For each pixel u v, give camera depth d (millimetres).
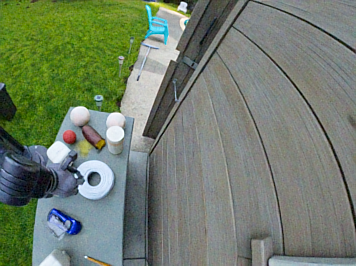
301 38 143
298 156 163
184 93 689
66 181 242
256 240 171
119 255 407
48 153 378
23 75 1188
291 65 176
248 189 254
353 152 79
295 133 173
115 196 524
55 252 259
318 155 130
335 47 89
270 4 192
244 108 301
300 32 142
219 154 372
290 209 155
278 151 202
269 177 212
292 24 153
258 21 241
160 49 2848
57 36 1835
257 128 258
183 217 501
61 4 2891
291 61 175
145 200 1214
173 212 607
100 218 455
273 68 218
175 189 634
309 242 105
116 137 508
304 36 136
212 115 435
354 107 78
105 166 519
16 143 697
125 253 899
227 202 303
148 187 1259
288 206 160
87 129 551
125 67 2050
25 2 2361
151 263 804
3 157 101
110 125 596
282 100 201
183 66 755
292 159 173
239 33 320
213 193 363
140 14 4155
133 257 904
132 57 2232
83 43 1986
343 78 88
